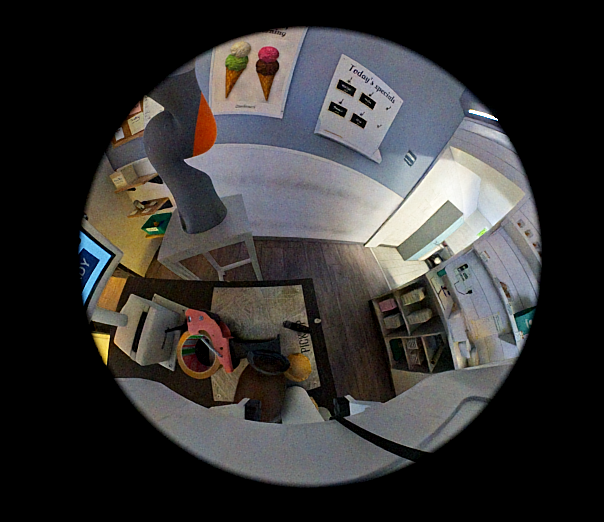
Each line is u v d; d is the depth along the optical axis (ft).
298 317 0.872
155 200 1.569
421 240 6.309
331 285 4.564
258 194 3.045
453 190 3.313
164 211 2.078
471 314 1.396
